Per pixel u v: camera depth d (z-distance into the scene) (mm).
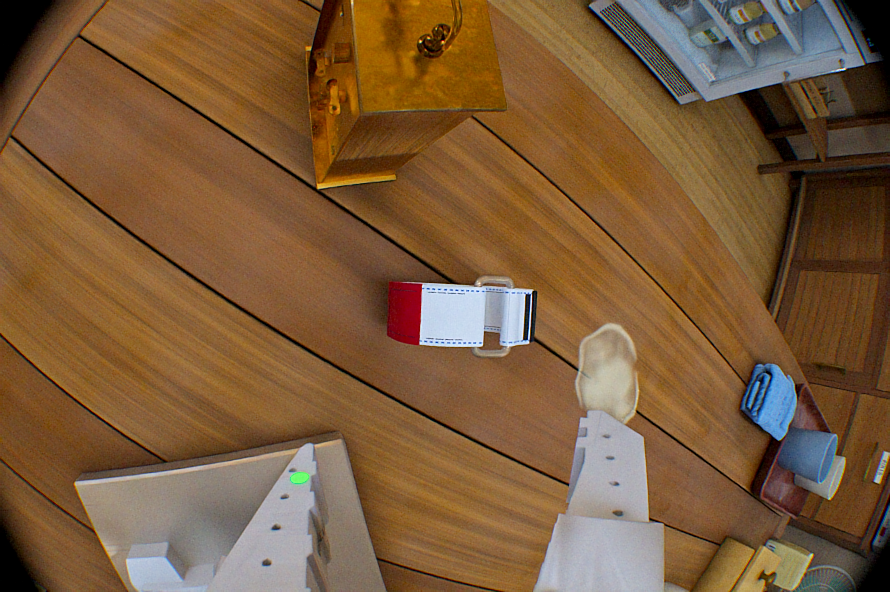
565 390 286
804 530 1128
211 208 200
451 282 257
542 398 280
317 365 227
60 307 169
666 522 348
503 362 267
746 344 371
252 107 203
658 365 319
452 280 252
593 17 1152
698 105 1350
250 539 69
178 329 198
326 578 76
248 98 201
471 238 253
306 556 67
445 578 267
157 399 195
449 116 133
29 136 149
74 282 172
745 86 983
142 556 166
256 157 207
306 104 213
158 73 179
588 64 1149
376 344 238
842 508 833
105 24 159
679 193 318
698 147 1350
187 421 201
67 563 165
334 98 159
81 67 158
